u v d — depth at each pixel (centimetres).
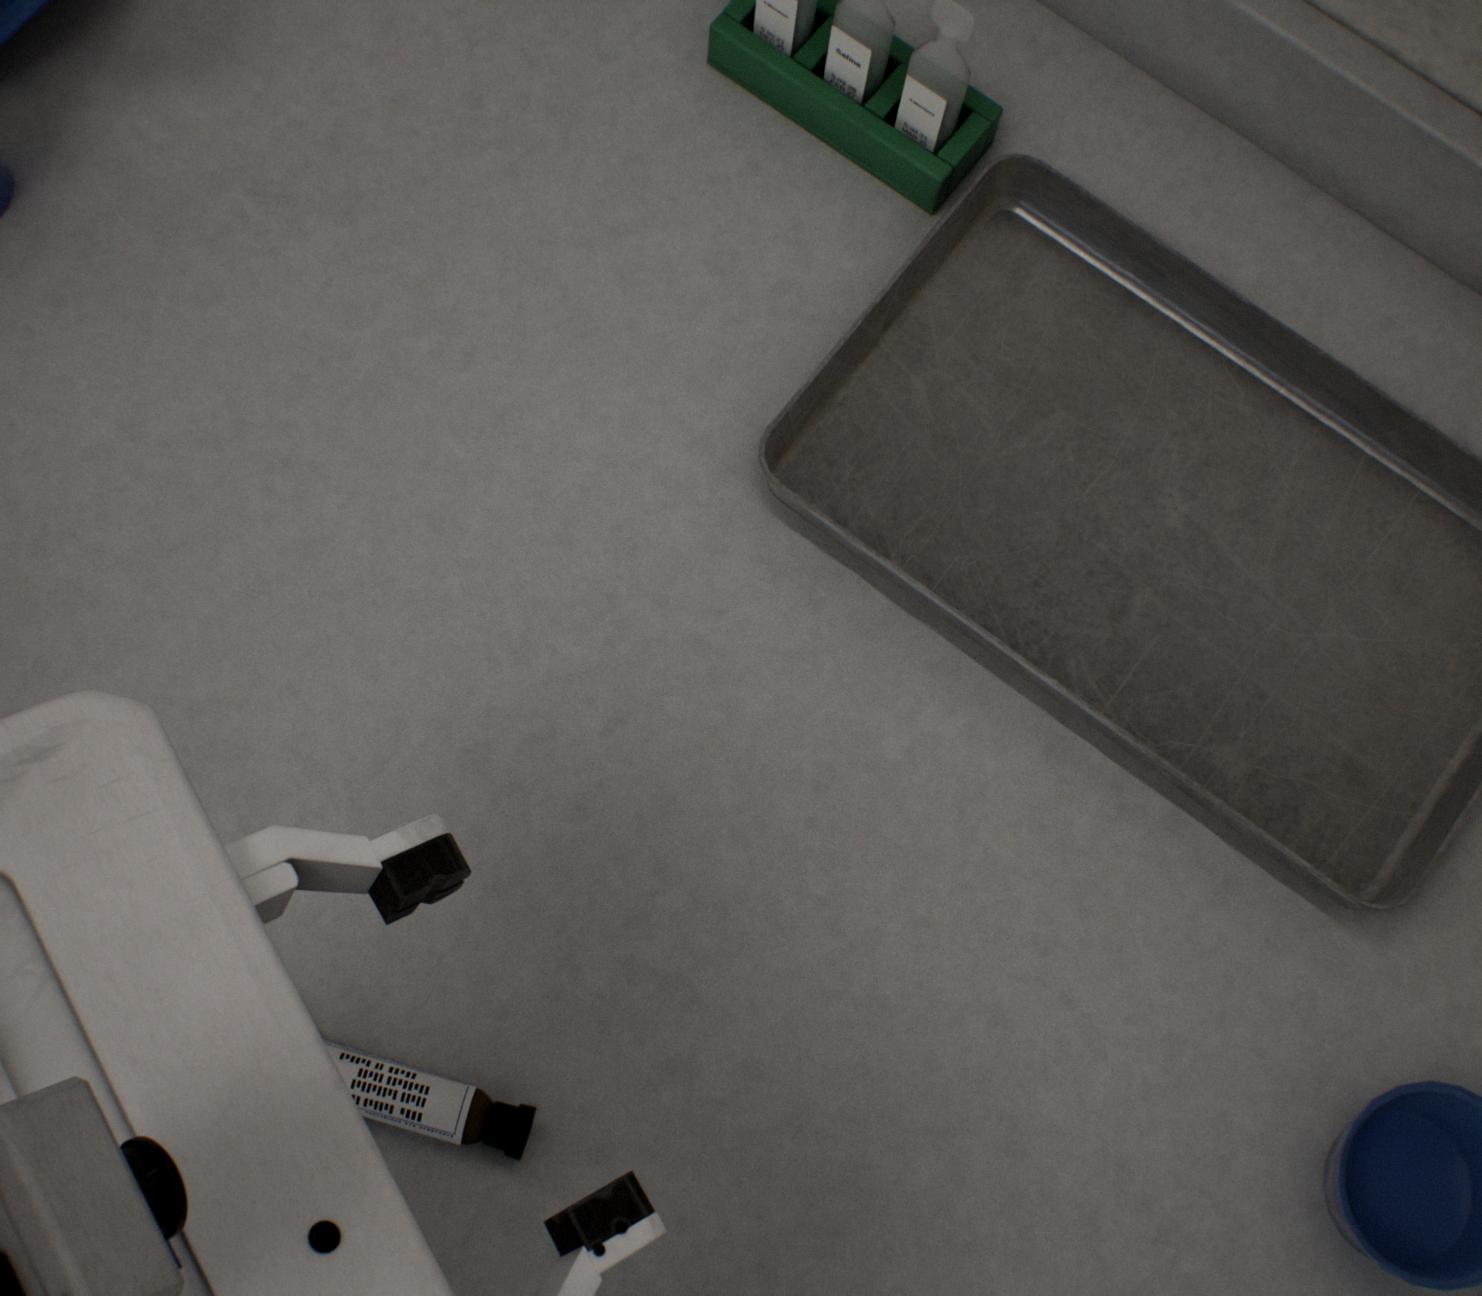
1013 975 60.6
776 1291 57.4
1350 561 65.3
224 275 66.3
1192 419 66.5
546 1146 58.3
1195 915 61.4
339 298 66.2
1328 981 61.0
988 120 67.0
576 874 60.8
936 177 66.2
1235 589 64.7
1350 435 66.6
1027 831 62.0
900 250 67.9
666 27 70.2
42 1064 34.1
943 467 65.5
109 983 34.9
